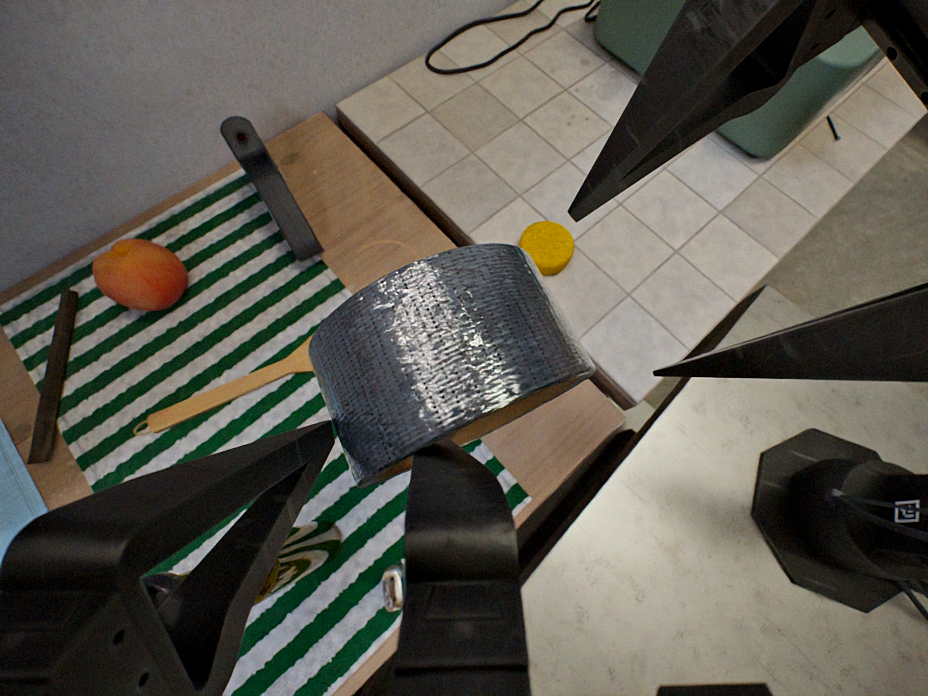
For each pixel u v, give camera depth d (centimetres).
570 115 61.2
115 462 42.0
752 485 52.7
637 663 45.7
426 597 6.4
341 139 58.1
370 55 59.2
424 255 52.1
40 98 39.2
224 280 49.4
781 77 12.0
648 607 47.6
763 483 51.9
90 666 6.0
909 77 10.3
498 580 6.6
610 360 48.2
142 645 6.9
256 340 47.0
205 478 8.7
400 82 62.3
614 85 63.7
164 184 52.7
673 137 12.2
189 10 41.9
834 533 45.0
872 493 44.9
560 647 46.0
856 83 61.9
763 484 51.9
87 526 6.7
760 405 56.3
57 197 45.9
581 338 49.1
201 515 8.2
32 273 49.8
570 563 48.9
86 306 47.7
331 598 38.6
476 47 65.5
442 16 62.6
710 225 55.2
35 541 6.5
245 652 36.9
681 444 54.2
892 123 62.9
